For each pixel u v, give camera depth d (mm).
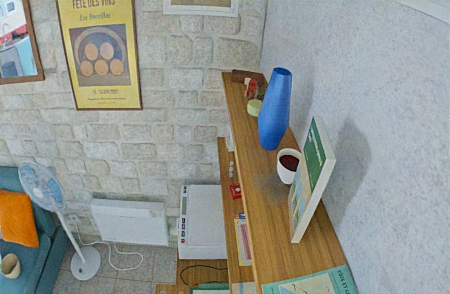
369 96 388
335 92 513
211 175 1632
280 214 530
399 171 308
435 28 223
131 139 1445
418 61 262
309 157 437
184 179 1650
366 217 387
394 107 322
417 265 249
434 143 238
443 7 193
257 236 486
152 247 2064
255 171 633
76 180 1620
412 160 281
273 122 636
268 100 628
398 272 285
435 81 233
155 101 1311
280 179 614
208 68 1231
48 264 1552
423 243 244
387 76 335
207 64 1211
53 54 1119
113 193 1709
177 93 1302
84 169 1568
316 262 437
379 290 322
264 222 513
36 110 1292
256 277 420
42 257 1484
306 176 440
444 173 219
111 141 1458
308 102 661
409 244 272
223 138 1315
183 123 1408
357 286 386
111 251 1984
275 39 947
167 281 1837
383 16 330
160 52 1160
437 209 227
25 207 1379
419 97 265
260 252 457
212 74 1239
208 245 1278
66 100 1268
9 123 1337
